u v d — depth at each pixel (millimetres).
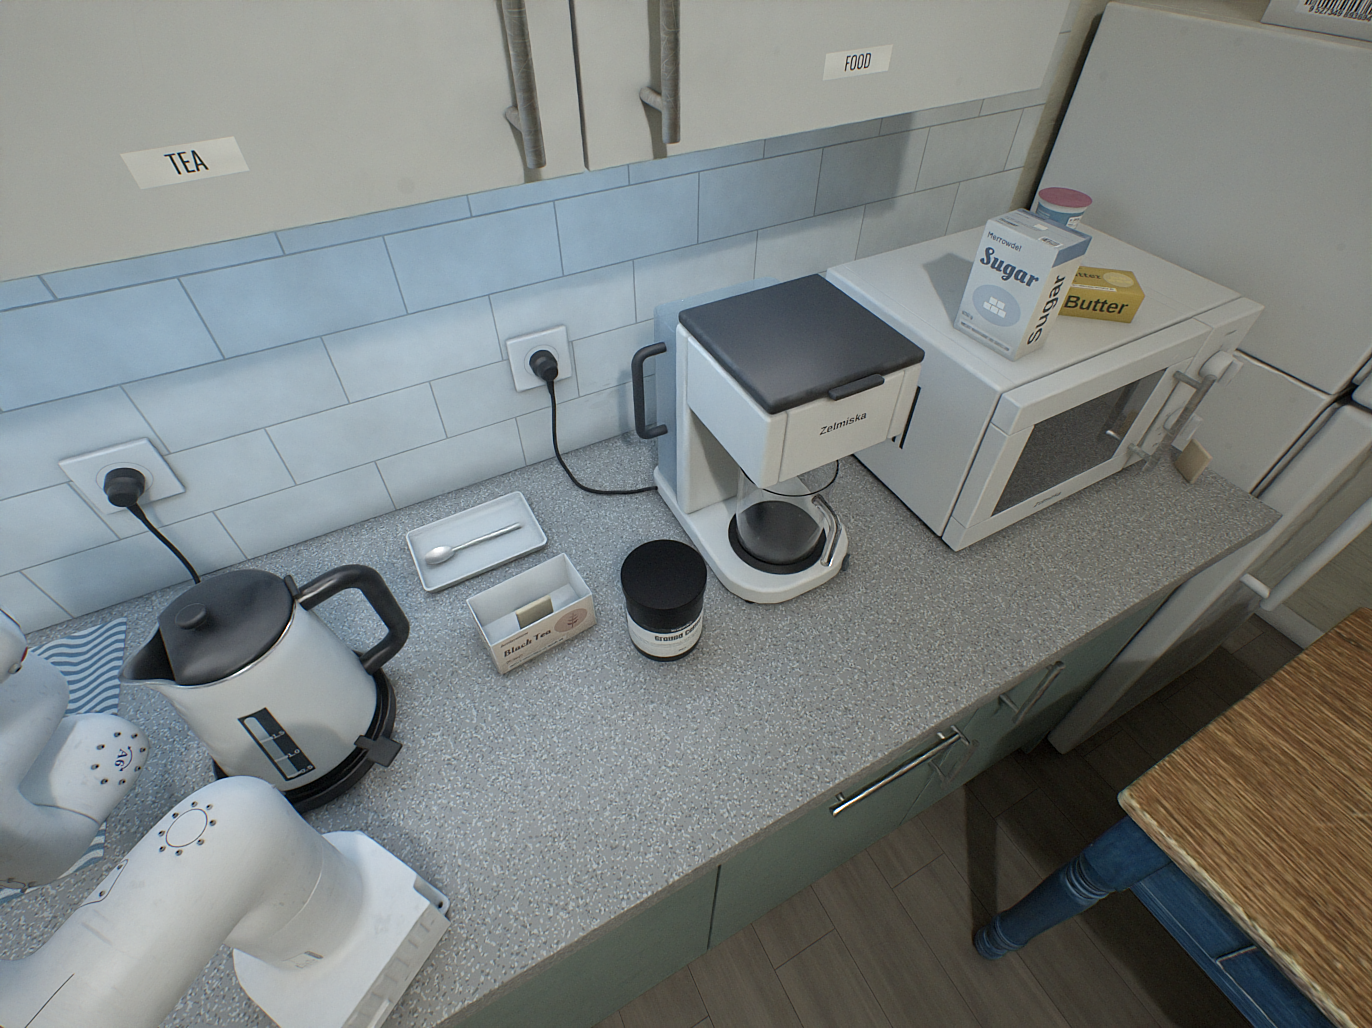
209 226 379
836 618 843
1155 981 1301
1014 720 994
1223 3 962
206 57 335
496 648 750
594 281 894
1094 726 1492
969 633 826
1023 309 744
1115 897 1402
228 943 449
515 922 608
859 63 509
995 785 1566
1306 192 849
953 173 1082
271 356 756
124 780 542
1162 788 834
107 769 532
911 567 901
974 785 1566
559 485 1014
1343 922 732
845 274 935
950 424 831
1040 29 572
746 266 1001
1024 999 1280
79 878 635
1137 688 1422
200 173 362
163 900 382
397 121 390
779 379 628
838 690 772
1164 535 940
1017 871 1436
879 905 1391
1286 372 930
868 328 691
